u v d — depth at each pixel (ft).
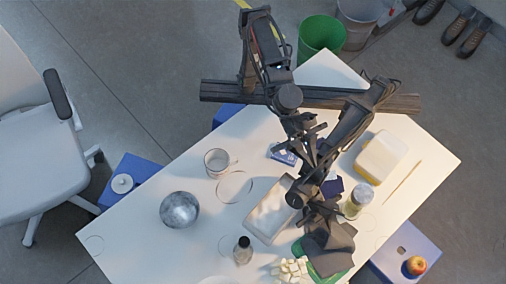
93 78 8.495
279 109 3.606
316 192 4.214
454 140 8.257
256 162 5.162
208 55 8.889
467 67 9.090
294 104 3.482
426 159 5.294
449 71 9.016
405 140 5.401
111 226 4.723
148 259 4.582
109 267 4.524
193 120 8.173
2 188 5.800
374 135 5.412
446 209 7.604
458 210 7.606
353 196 4.424
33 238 6.773
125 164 6.096
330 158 4.042
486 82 8.935
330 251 4.692
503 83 8.947
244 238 4.074
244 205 4.910
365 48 9.181
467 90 8.815
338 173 5.150
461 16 9.110
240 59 8.882
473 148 8.197
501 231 7.466
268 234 4.666
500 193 7.796
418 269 5.406
